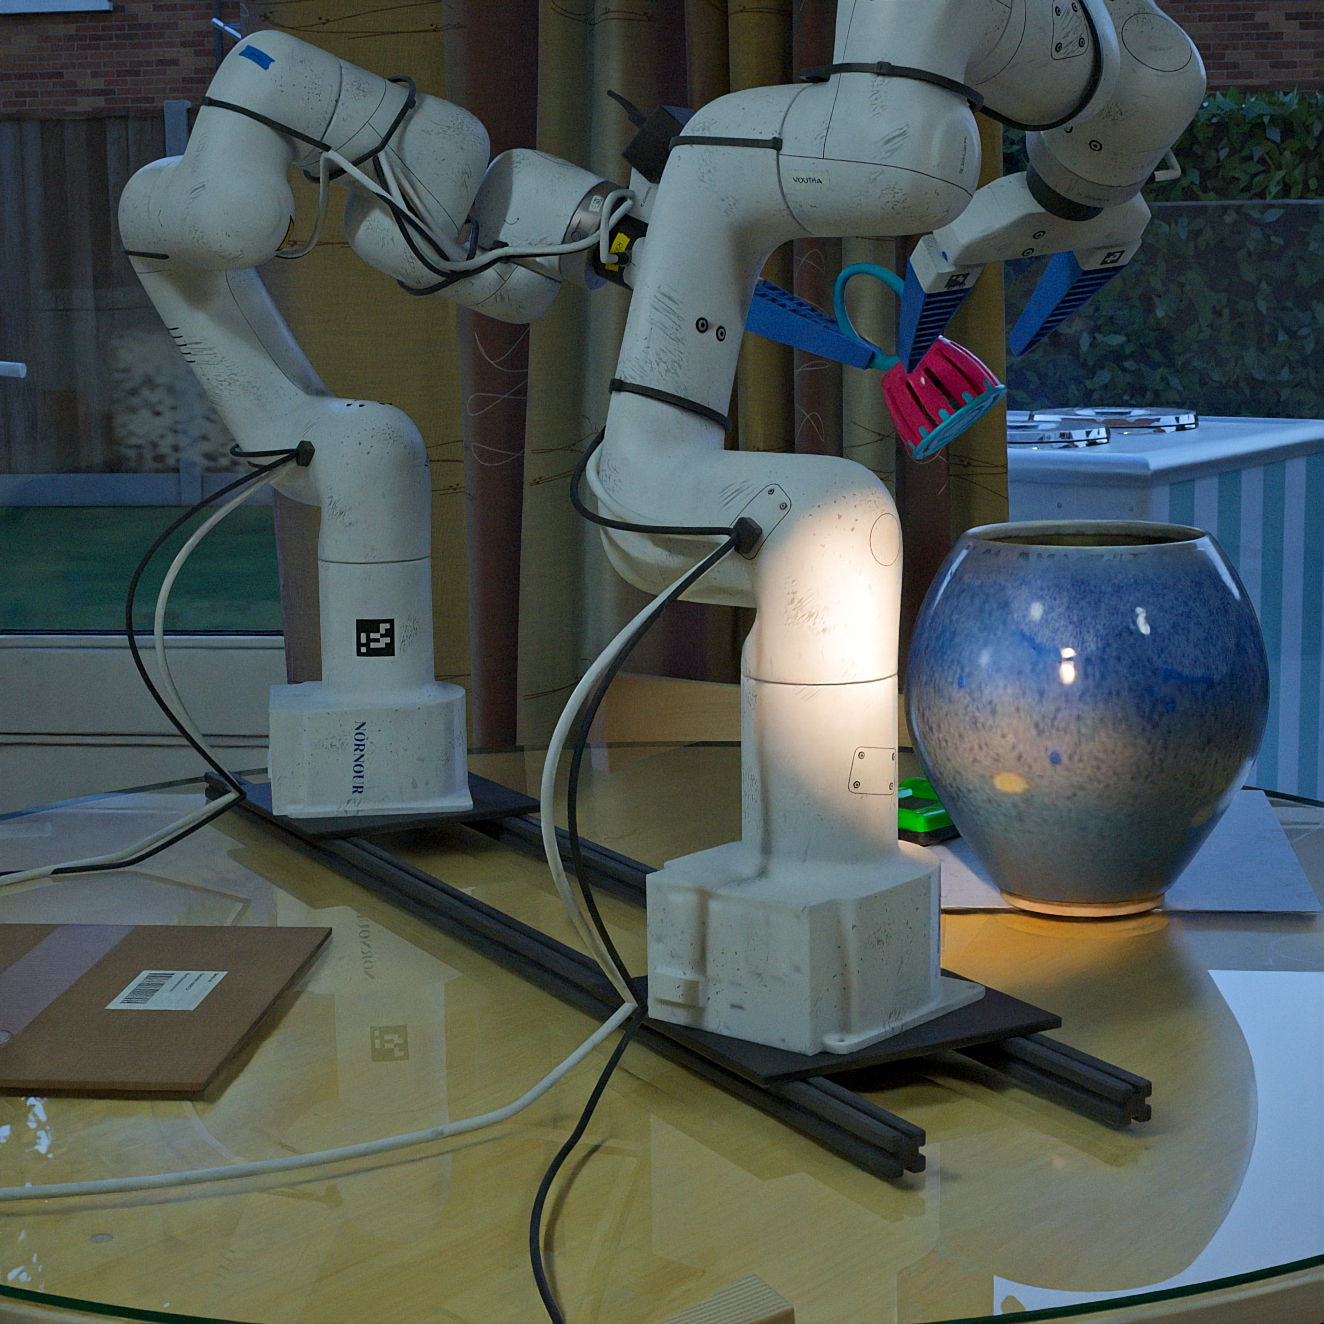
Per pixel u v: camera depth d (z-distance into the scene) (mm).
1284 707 3578
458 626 2672
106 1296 1045
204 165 1681
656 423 1329
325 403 1821
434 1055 1353
